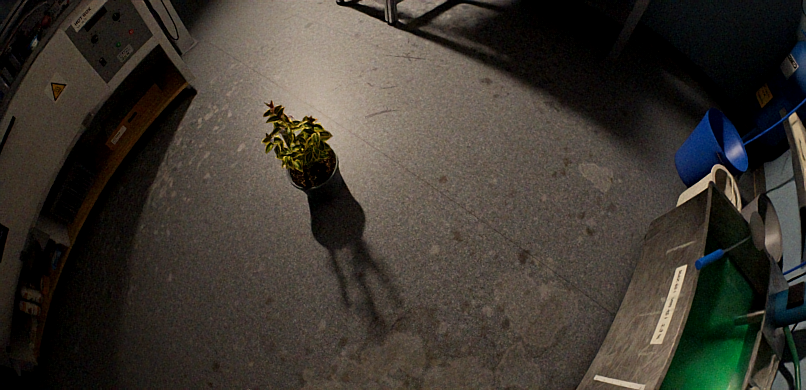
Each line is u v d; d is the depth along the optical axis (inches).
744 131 38.84
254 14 50.77
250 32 47.77
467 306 28.68
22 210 14.55
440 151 35.56
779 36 16.09
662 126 37.89
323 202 33.22
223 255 30.75
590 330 26.98
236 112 39.15
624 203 32.64
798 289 9.62
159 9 35.48
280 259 30.67
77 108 20.94
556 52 43.46
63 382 18.55
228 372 25.42
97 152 34.68
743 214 23.97
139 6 22.70
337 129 37.09
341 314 28.48
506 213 32.43
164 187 34.53
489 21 46.42
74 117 21.01
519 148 35.69
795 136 15.10
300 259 30.68
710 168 27.24
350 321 28.21
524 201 32.95
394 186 33.85
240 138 37.17
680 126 38.16
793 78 14.63
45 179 18.70
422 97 38.92
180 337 26.52
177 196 33.89
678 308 16.70
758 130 28.05
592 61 43.08
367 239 31.52
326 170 29.75
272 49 44.70
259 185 34.22
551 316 27.90
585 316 27.64
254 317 28.09
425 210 32.70
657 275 22.61
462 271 30.08
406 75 40.64
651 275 23.72
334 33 45.42
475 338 27.40
